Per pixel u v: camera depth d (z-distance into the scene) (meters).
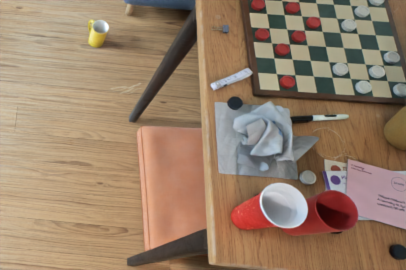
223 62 0.780
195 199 1.331
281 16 0.807
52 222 1.416
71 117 1.549
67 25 1.686
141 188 1.436
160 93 1.592
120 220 1.424
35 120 1.541
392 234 0.678
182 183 1.348
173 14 1.717
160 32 1.686
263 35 0.783
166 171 1.365
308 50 0.782
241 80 0.768
